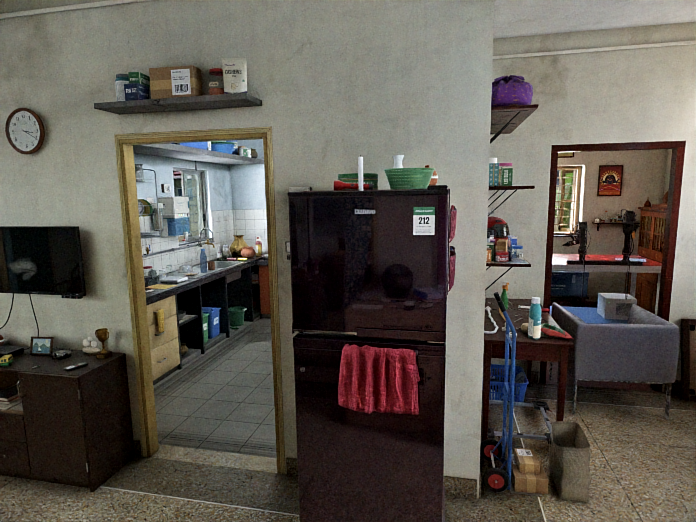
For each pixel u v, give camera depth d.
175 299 4.384
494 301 3.848
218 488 2.661
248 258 6.259
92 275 2.872
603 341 3.339
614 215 6.283
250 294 6.097
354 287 1.713
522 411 3.534
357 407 1.719
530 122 3.739
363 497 1.840
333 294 1.736
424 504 1.787
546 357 2.830
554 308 3.942
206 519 2.408
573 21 3.355
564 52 3.598
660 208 5.430
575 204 6.514
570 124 3.678
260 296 6.226
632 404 3.621
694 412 3.477
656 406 3.581
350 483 1.844
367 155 2.385
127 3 2.541
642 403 3.635
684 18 3.329
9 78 2.784
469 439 2.501
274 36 2.395
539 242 3.866
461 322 2.412
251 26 2.414
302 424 1.850
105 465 2.736
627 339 3.312
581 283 5.983
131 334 2.876
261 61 2.431
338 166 2.427
